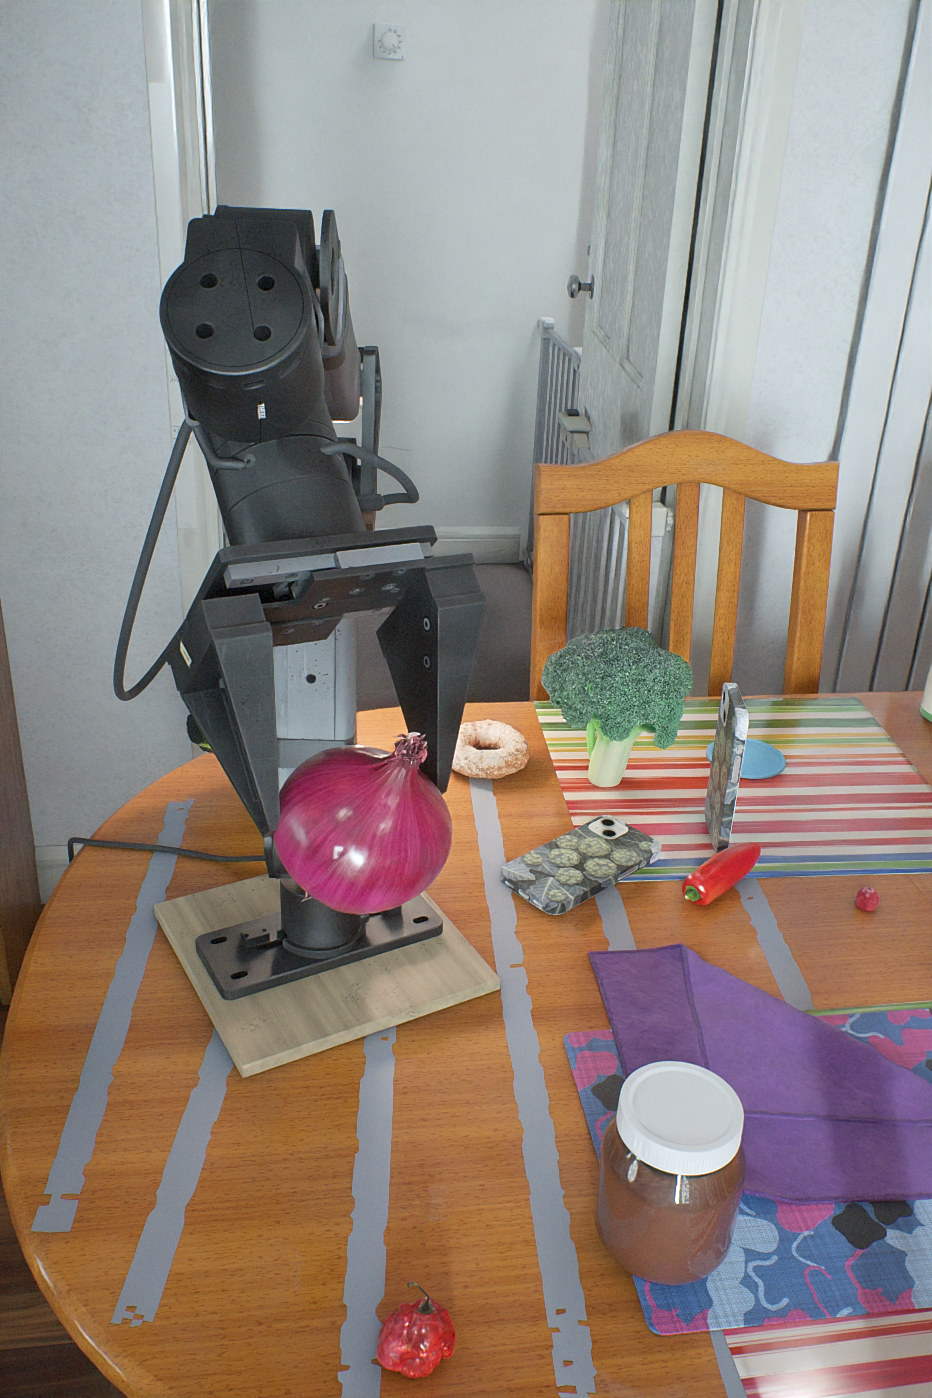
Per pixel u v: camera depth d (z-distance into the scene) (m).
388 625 0.591
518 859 1.120
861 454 2.011
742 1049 0.917
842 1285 0.745
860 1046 0.909
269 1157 0.817
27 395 1.868
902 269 1.883
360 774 0.531
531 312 3.597
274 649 0.867
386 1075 0.888
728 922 1.066
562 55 3.304
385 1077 0.886
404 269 3.494
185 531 1.978
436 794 0.550
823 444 2.084
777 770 1.294
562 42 3.290
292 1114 0.852
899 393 1.973
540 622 1.510
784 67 1.792
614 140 2.578
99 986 0.960
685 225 2.035
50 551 1.981
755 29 1.780
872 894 1.083
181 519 1.967
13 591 2.002
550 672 1.203
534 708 1.410
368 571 0.534
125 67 1.692
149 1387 0.676
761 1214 0.790
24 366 1.849
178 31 1.671
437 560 0.550
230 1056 0.898
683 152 1.985
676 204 2.020
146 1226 0.765
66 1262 0.740
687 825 1.201
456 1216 0.782
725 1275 0.748
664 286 2.081
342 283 0.643
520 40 3.273
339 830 0.517
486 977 0.970
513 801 1.229
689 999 0.967
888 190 1.830
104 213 1.770
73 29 1.663
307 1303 0.722
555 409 3.482
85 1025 0.921
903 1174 0.820
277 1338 0.702
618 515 2.178
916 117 1.786
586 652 1.190
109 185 1.755
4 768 1.994
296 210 0.593
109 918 1.036
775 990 0.989
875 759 1.334
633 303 2.384
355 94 3.276
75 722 2.122
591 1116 0.858
